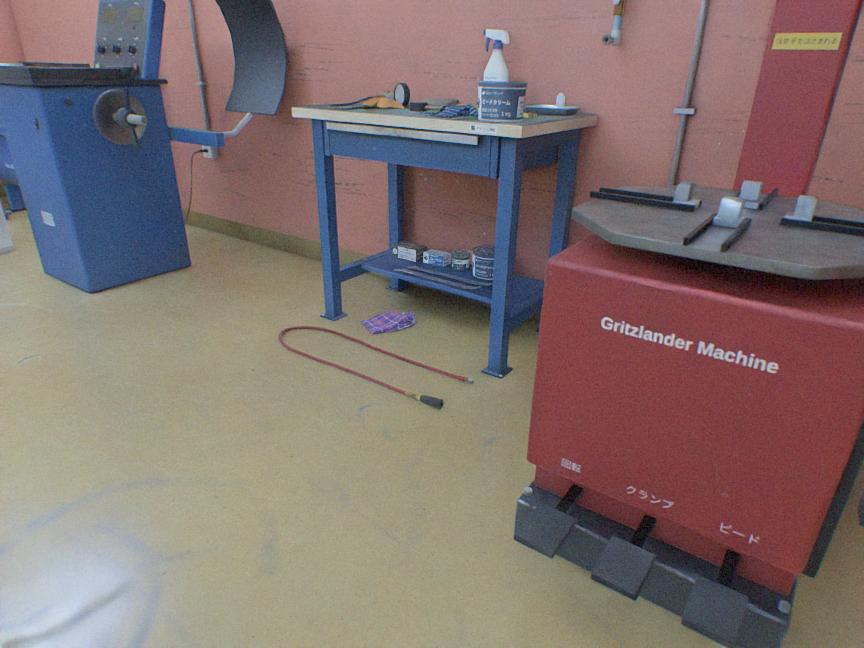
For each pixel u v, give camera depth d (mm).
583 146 1985
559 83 1960
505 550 1220
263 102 2612
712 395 898
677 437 956
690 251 844
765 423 865
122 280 2592
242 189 3151
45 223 2512
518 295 2063
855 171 1576
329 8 2406
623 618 1075
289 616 1064
